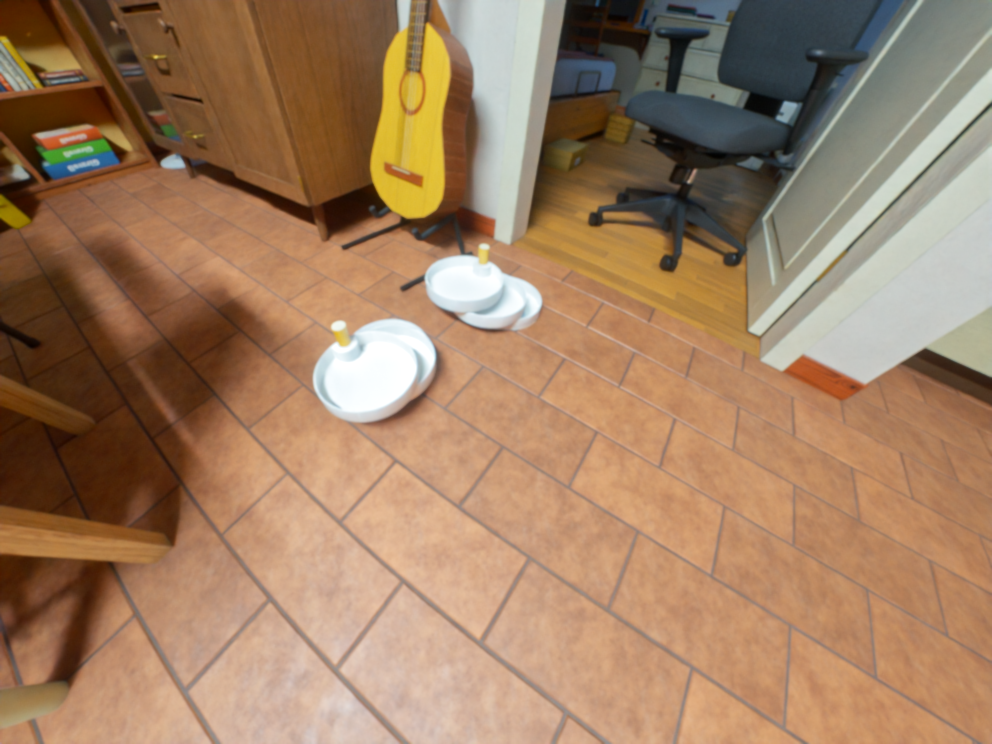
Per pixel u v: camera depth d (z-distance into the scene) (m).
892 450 0.675
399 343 0.657
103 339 0.727
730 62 0.917
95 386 0.637
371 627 0.426
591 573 0.491
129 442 0.563
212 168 1.534
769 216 1.207
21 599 0.390
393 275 0.959
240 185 1.385
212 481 0.534
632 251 1.174
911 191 0.529
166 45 0.771
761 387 0.777
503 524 0.534
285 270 0.952
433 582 0.470
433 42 0.634
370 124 0.908
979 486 0.622
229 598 0.428
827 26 0.688
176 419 0.605
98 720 0.326
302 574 0.459
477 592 0.466
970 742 0.352
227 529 0.489
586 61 1.803
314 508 0.525
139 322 0.774
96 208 1.203
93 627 0.383
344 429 0.626
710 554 0.514
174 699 0.349
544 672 0.405
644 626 0.444
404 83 0.728
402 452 0.606
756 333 0.903
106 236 1.053
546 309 0.902
